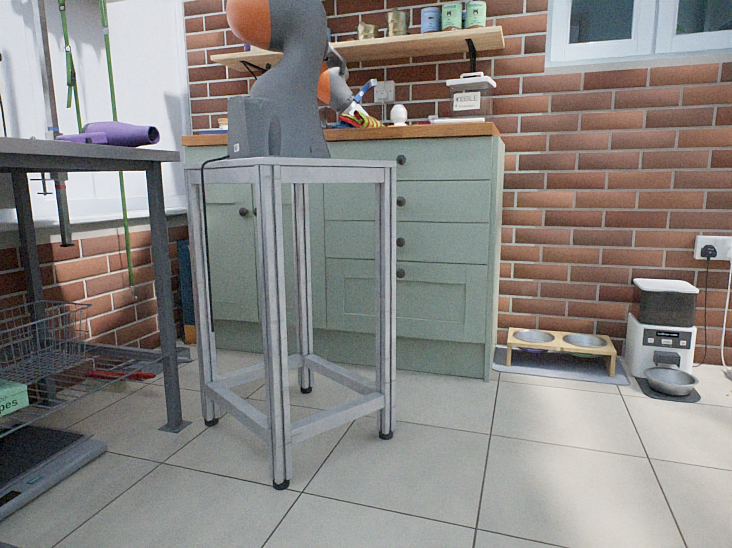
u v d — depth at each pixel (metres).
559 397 1.616
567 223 1.959
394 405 1.350
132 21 2.067
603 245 1.933
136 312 2.004
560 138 1.913
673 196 1.827
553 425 1.431
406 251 1.727
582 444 1.327
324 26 1.198
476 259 1.654
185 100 2.382
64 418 1.496
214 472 1.211
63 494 1.130
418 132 1.626
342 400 1.605
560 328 2.039
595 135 1.873
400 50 1.934
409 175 1.676
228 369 1.880
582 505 1.078
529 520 1.032
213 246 1.986
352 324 1.843
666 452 1.285
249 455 1.286
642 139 1.827
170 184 2.335
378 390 1.341
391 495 1.117
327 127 2.204
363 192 1.738
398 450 1.304
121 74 2.026
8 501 1.055
